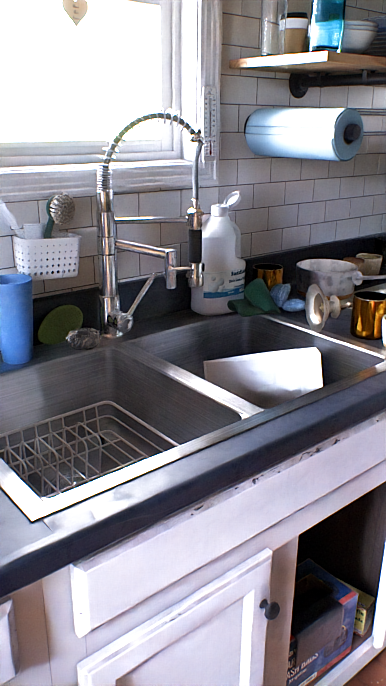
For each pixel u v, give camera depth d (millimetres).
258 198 1630
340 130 1315
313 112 1362
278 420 979
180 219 1284
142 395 1232
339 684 1379
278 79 1559
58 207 1199
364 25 1293
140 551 796
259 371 1299
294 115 1395
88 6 1250
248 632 1032
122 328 1278
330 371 1359
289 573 1098
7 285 1115
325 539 1576
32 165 1260
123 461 1232
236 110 1498
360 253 1906
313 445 1016
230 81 1460
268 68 1426
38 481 1166
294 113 1400
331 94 1702
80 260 1330
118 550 774
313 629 1275
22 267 1189
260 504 943
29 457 1201
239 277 1489
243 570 974
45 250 1193
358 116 1341
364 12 1697
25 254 1175
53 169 1229
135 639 846
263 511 954
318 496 1050
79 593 753
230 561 968
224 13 1396
